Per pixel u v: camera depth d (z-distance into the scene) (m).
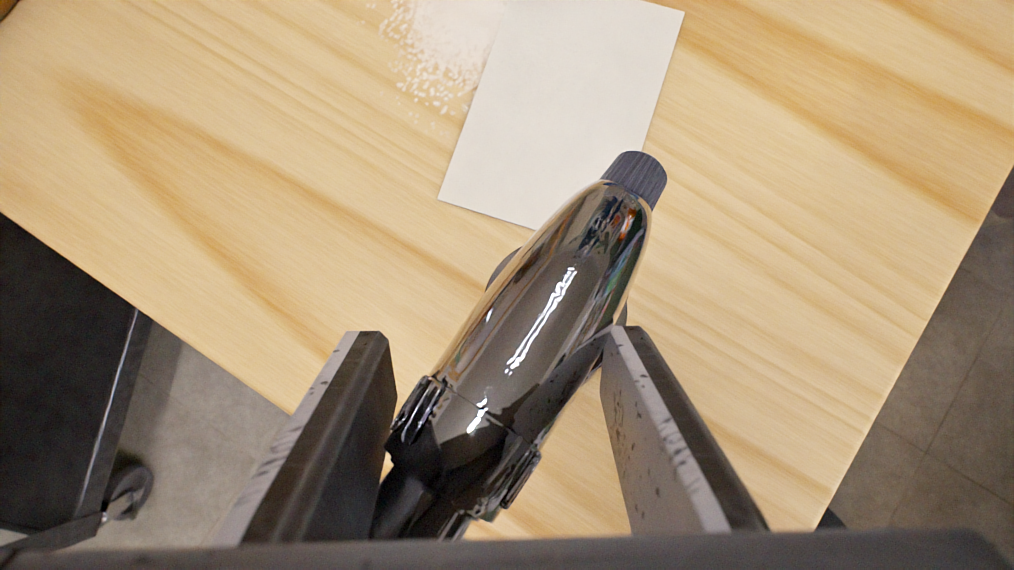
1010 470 1.070
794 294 0.253
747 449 0.244
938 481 1.073
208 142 0.279
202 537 1.122
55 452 0.968
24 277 1.020
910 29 0.271
